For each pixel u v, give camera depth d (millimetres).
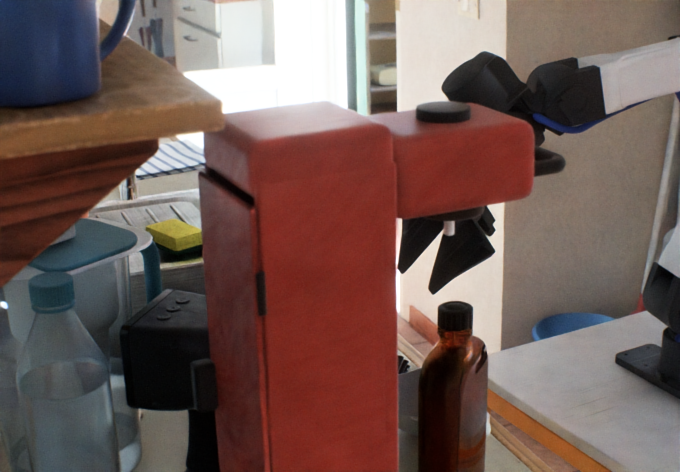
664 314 1333
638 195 3221
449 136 784
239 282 763
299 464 793
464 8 3068
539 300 3194
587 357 1486
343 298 770
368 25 6276
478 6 3015
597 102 1212
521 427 1390
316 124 754
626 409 1341
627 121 3132
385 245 773
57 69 661
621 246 3251
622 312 3324
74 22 661
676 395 1363
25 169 689
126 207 2039
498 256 3129
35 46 652
